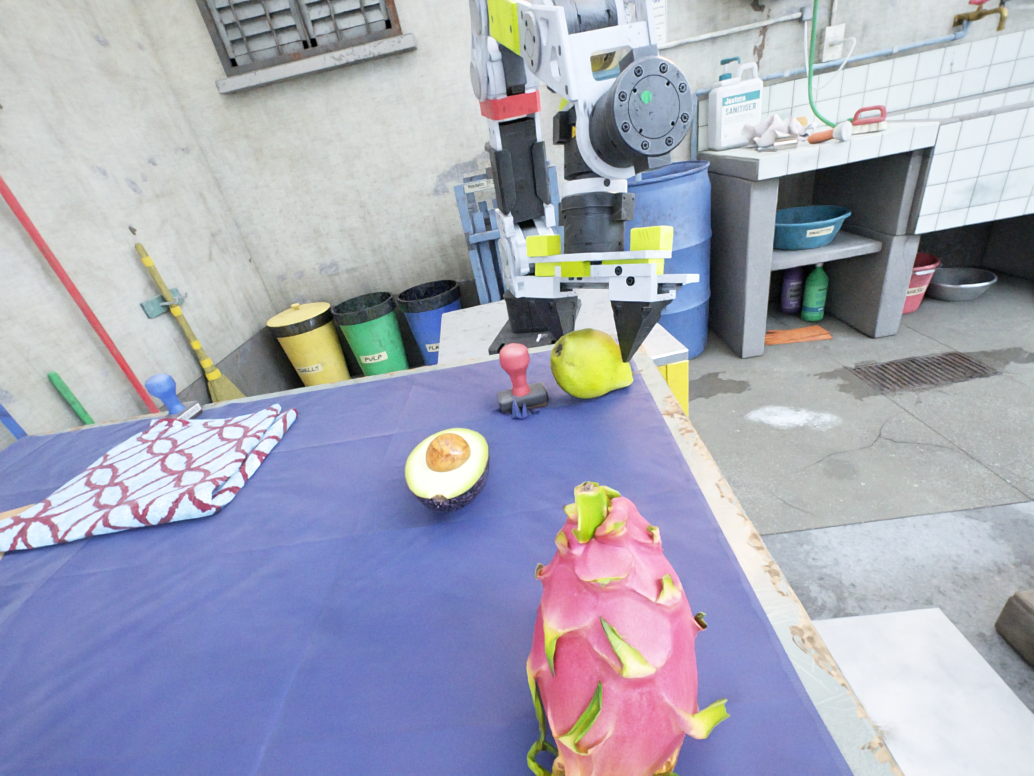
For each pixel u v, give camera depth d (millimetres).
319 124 2035
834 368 1796
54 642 325
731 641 239
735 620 248
